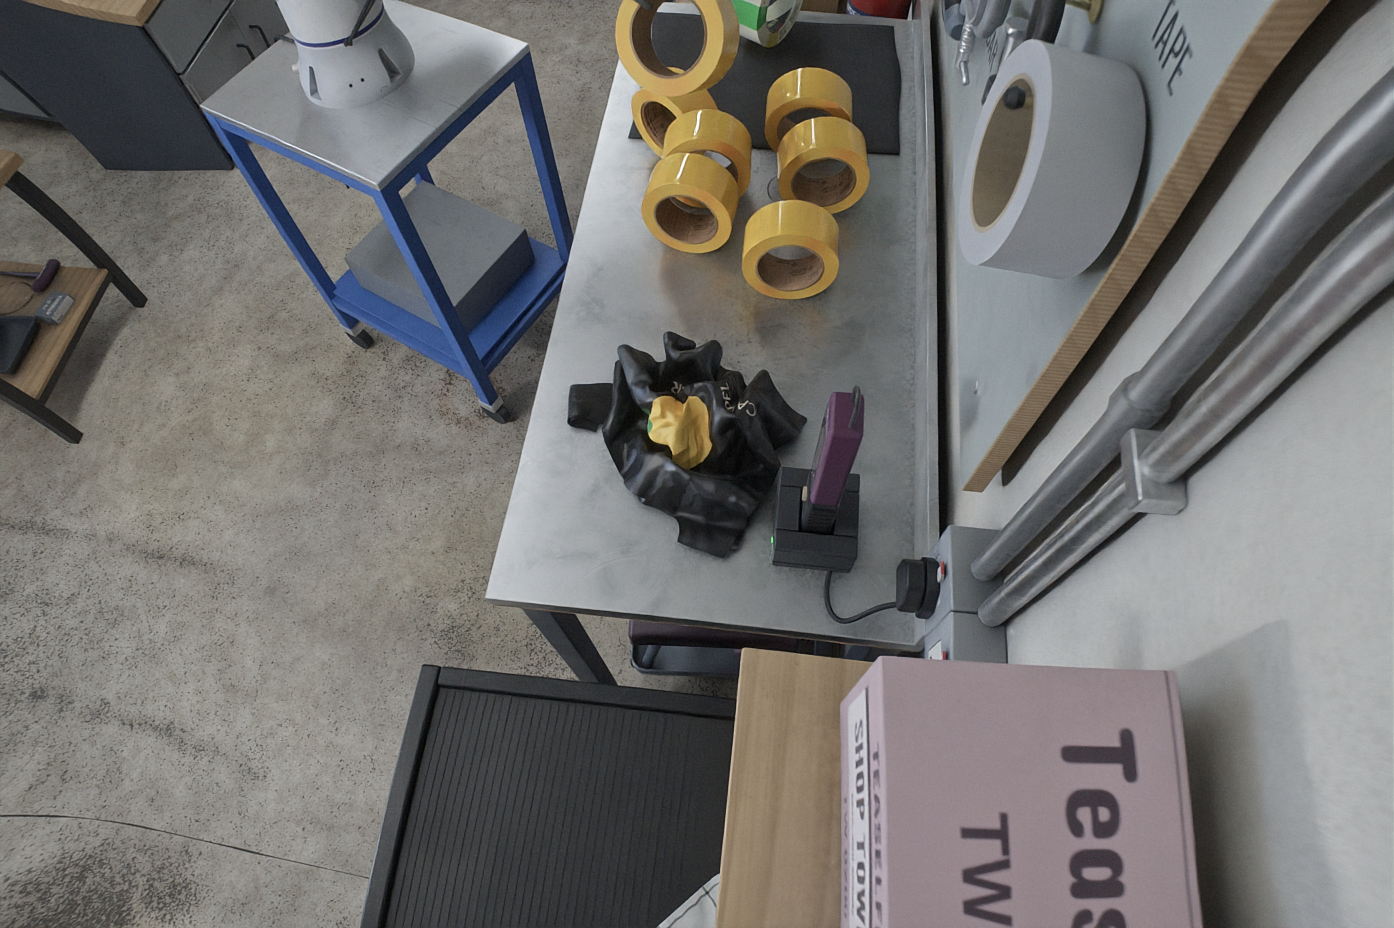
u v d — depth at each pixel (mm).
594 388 916
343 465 1849
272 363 1977
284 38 1375
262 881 1455
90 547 1762
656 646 1374
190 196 2249
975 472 611
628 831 716
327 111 1282
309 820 1509
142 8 1837
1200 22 307
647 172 1075
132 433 1895
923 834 274
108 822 1498
